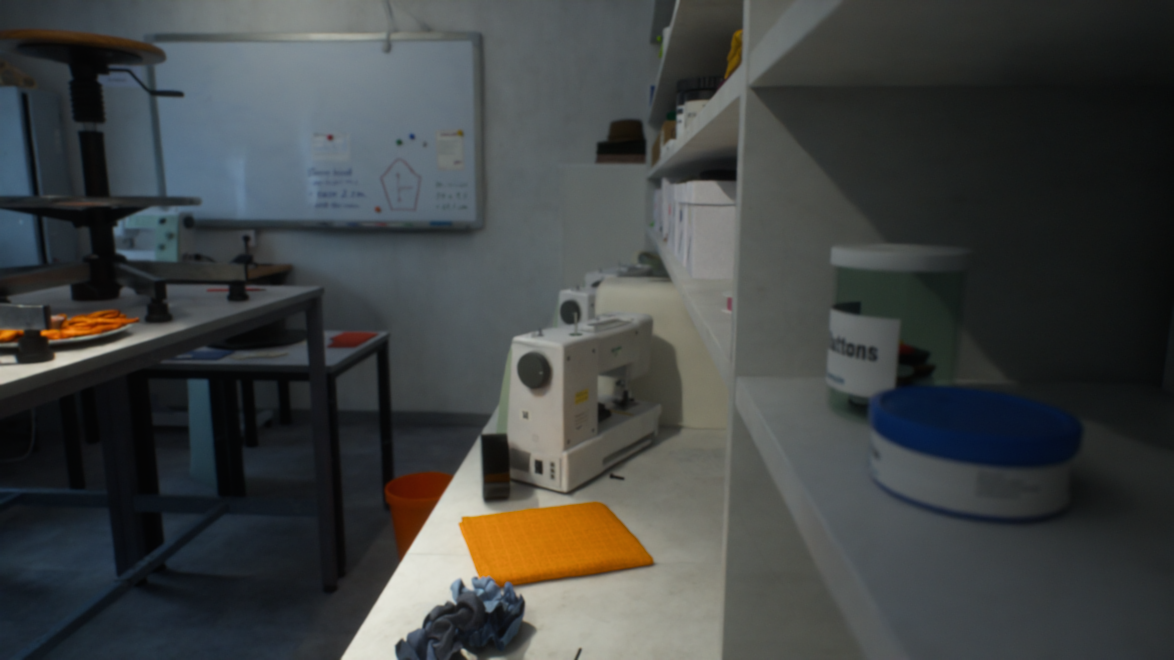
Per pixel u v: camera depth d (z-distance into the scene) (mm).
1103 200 505
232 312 1785
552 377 1328
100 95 1740
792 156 511
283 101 3917
